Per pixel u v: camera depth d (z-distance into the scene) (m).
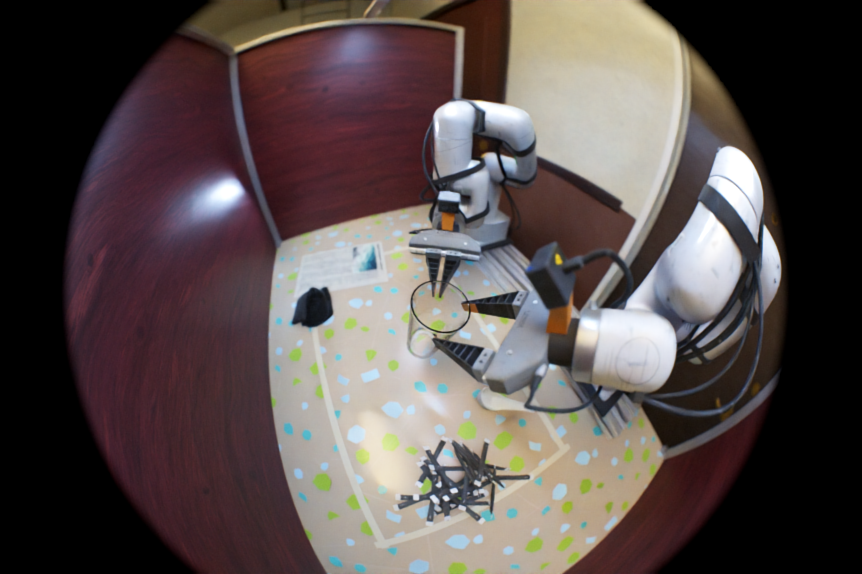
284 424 0.367
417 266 0.703
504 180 0.537
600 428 0.352
